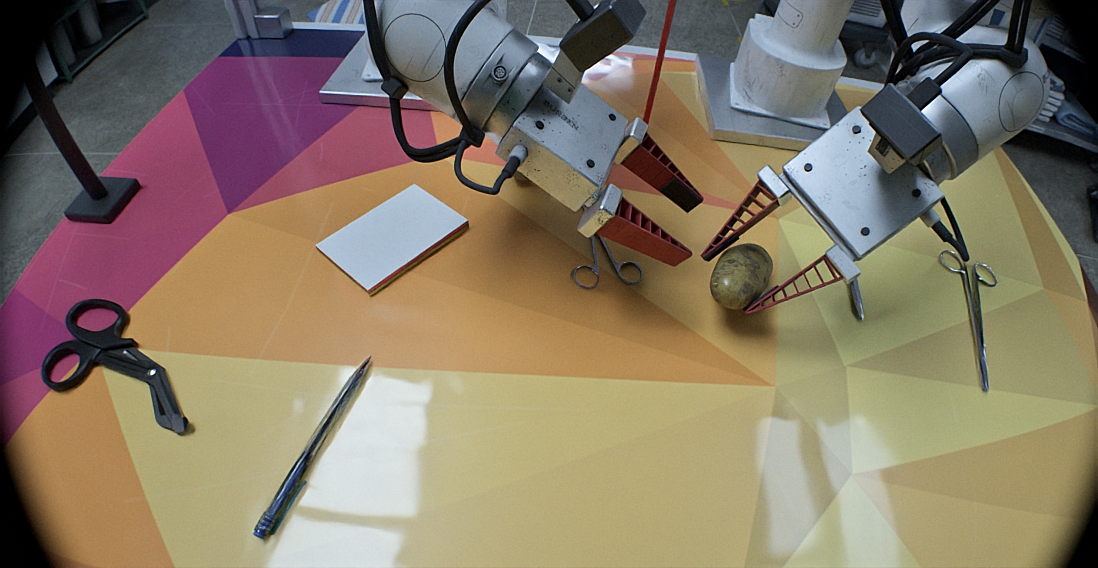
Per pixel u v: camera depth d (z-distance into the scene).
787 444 0.362
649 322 0.423
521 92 0.323
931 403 0.390
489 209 0.496
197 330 0.386
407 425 0.352
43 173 1.588
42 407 0.330
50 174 1.585
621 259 0.466
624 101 0.640
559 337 0.407
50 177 1.575
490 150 0.556
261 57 0.666
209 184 0.495
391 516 0.313
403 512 0.315
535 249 0.467
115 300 0.397
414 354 0.388
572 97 0.335
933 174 0.319
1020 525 0.326
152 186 0.489
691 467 0.347
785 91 0.581
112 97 1.906
